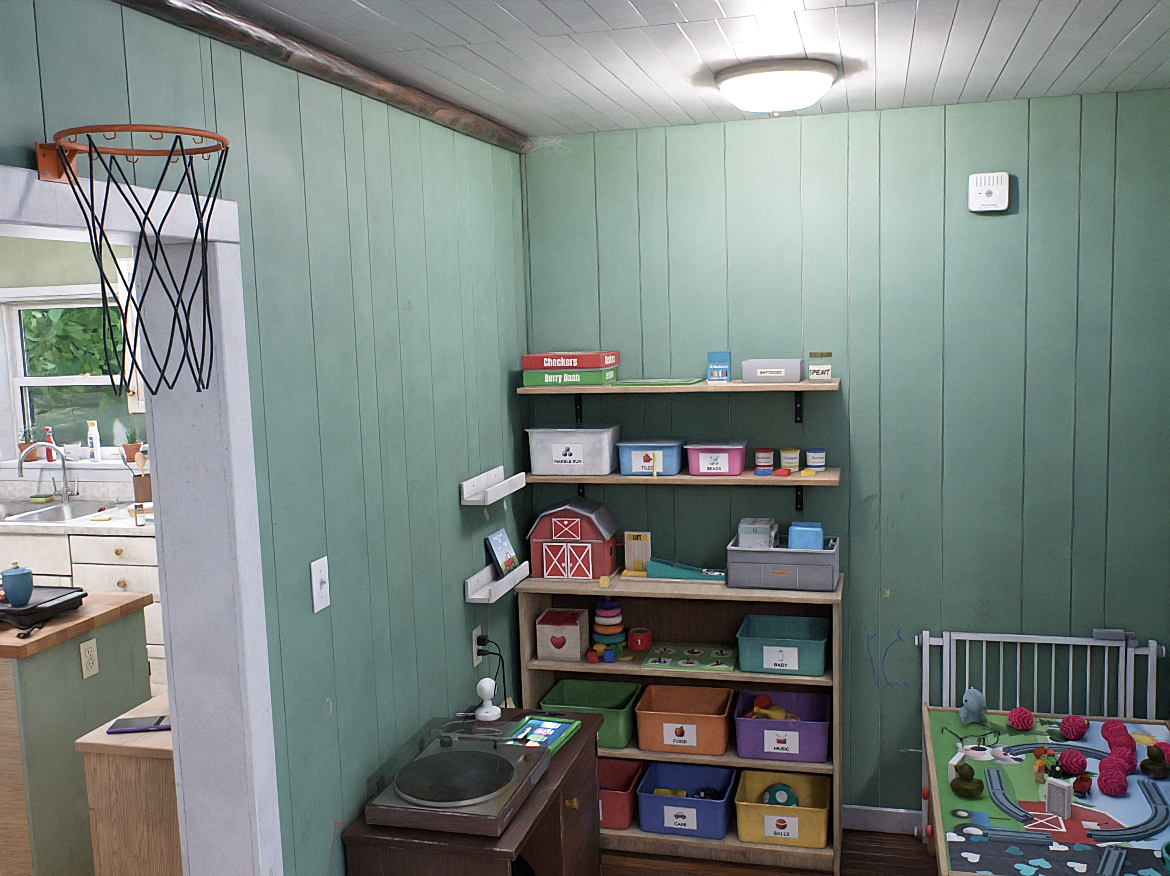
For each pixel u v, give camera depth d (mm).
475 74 2770
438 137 3085
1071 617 3511
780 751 3497
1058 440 3455
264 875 2173
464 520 3281
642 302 3745
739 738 3523
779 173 3574
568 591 3569
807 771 3455
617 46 2523
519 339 3787
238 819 2161
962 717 3432
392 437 2792
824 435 3642
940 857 2607
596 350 3809
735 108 3363
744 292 3652
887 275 3527
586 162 3735
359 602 2613
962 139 3418
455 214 3210
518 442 3777
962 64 2834
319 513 2425
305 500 2365
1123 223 3330
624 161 3701
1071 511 3471
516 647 3756
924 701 3624
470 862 2435
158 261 2050
